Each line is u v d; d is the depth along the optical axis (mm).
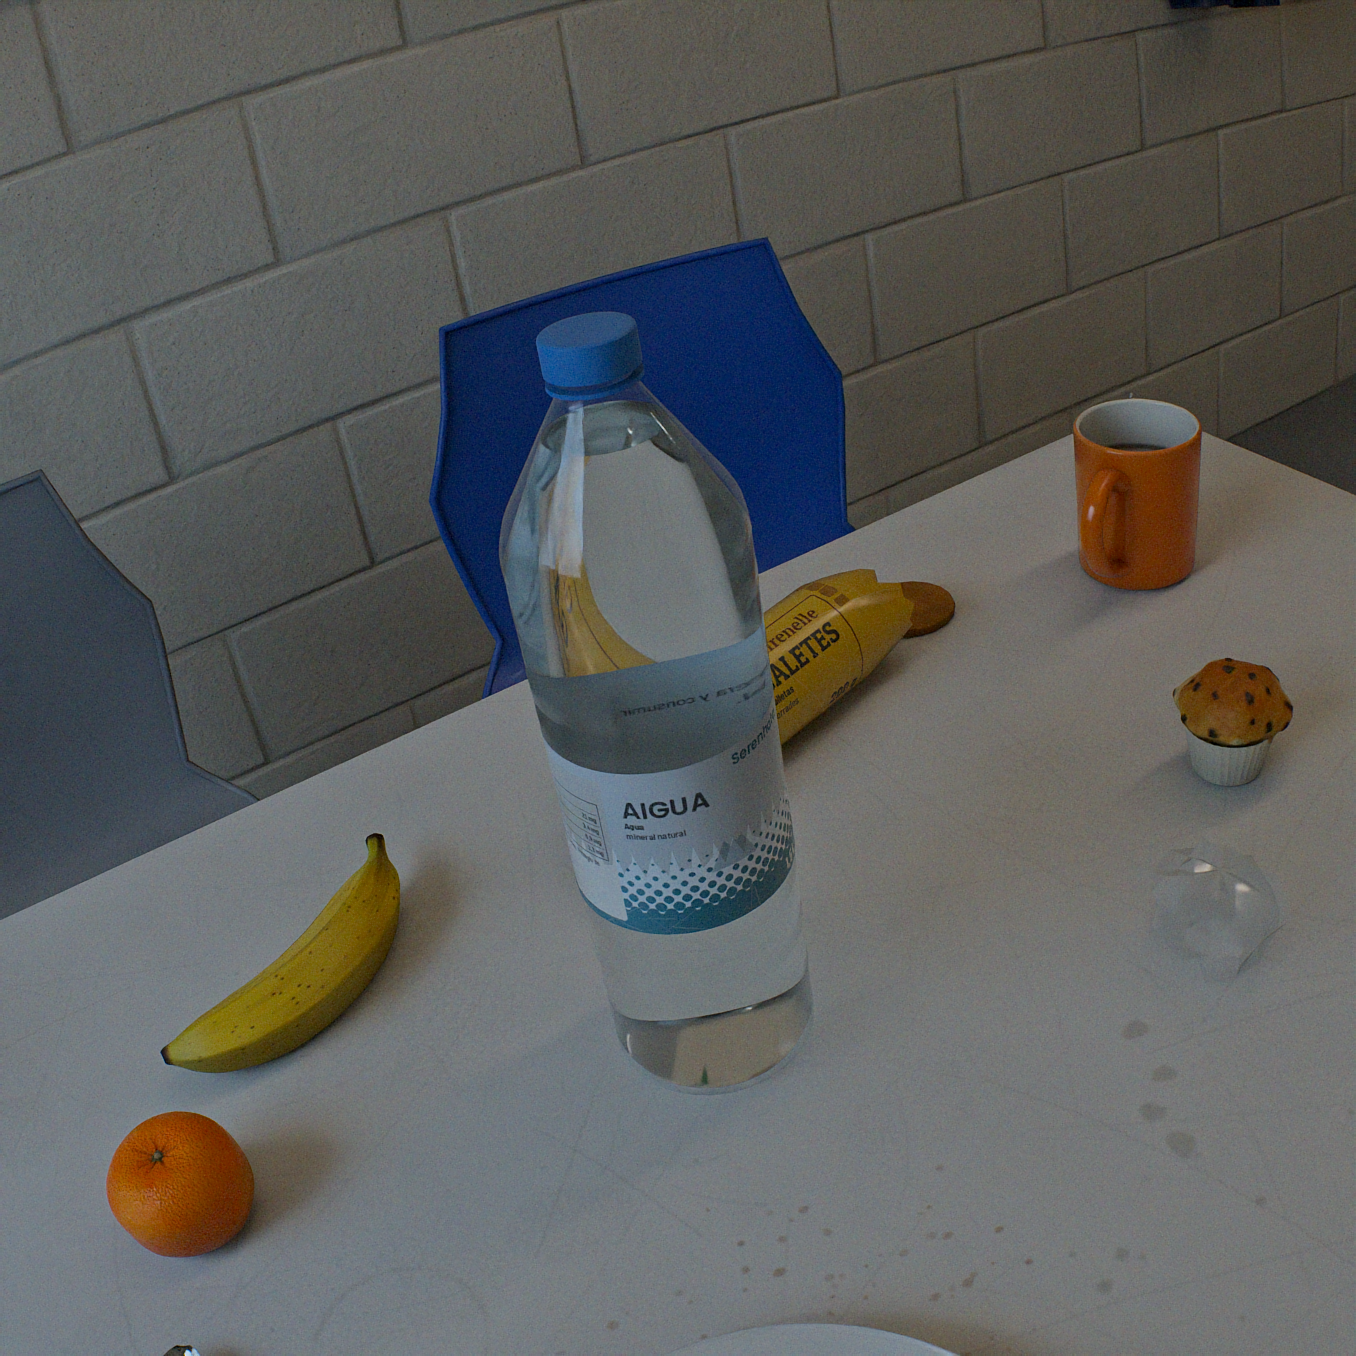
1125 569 845
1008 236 2100
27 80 1332
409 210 1618
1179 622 822
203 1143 546
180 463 1598
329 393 1660
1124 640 816
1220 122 2244
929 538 951
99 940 733
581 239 1747
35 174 1379
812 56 1803
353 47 1502
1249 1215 487
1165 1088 547
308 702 1809
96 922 747
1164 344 2378
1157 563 841
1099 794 707
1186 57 2146
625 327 450
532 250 1720
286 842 783
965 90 1951
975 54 1934
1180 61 2143
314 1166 585
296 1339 510
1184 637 808
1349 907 607
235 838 793
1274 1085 535
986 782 731
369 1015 660
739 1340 466
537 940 687
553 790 786
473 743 836
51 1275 546
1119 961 611
